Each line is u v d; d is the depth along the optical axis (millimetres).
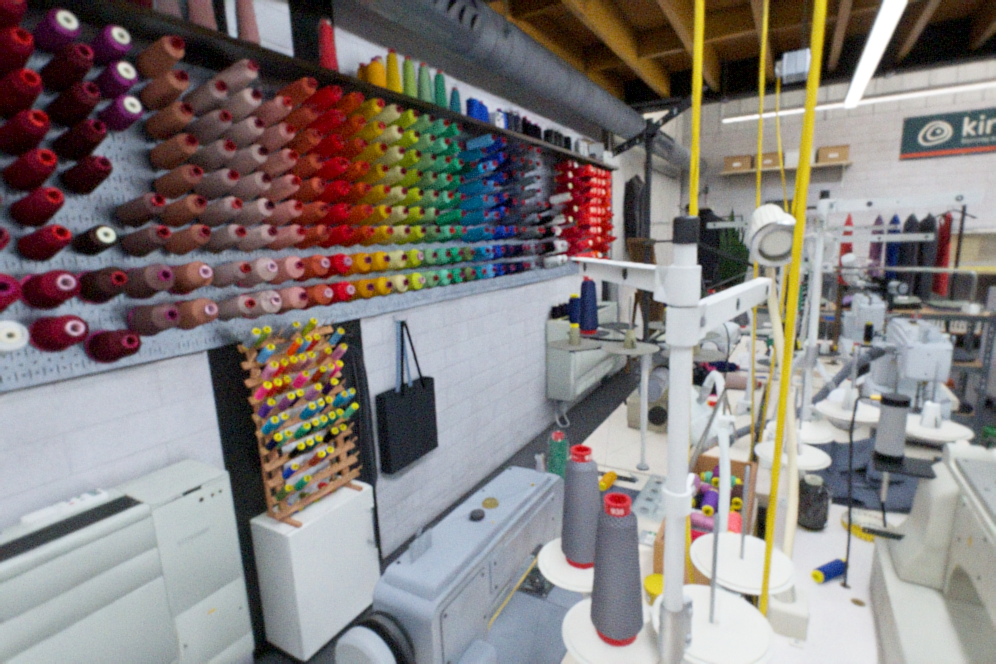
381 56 1973
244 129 1432
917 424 986
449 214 2344
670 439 396
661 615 426
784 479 1353
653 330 4988
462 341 2733
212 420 1561
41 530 1148
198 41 1353
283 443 1607
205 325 1502
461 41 2052
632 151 5131
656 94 4202
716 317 423
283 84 1696
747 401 1829
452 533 705
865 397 858
